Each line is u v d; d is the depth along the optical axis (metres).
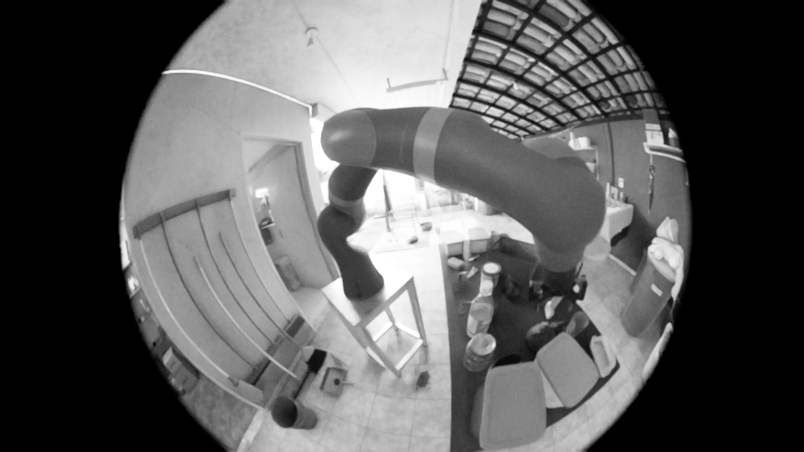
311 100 1.214
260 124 0.702
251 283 0.648
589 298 0.582
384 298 0.603
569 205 0.076
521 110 1.699
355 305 0.576
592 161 0.878
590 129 0.682
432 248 2.676
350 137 0.194
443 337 1.016
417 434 0.260
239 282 0.545
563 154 0.090
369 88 1.398
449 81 1.286
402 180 5.656
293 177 1.442
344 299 0.619
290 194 1.519
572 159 0.081
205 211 0.333
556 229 0.094
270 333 0.645
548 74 0.566
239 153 0.567
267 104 0.697
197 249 0.254
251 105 0.525
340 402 0.471
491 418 0.061
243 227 0.661
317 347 0.964
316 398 0.453
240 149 0.568
